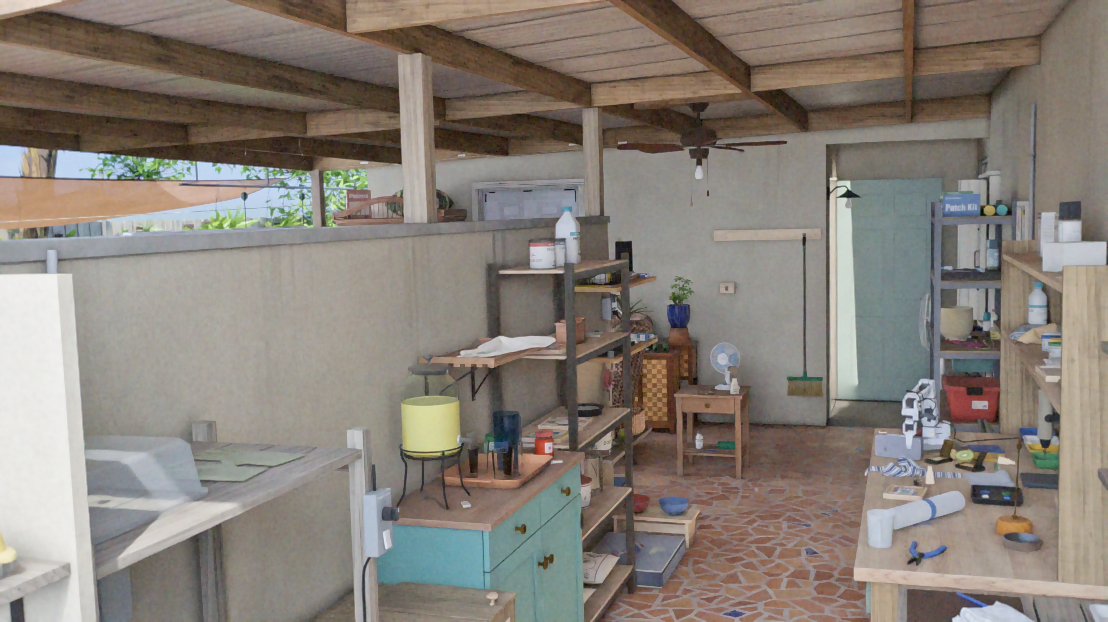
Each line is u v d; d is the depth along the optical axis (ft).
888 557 9.274
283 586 9.508
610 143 30.180
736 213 29.431
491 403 14.238
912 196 31.765
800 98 25.030
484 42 14.107
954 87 24.882
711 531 19.992
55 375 4.847
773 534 19.710
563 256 14.614
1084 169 12.562
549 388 16.538
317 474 7.178
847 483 23.194
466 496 11.636
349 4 10.755
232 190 31.893
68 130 19.283
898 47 17.068
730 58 16.213
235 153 29.322
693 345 29.404
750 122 28.949
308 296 9.883
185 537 5.869
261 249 9.162
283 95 17.901
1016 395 13.955
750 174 29.212
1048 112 15.836
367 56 14.621
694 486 23.266
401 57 12.322
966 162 31.948
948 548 9.473
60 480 4.898
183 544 8.192
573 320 13.733
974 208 20.358
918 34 15.850
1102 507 8.413
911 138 27.869
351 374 10.653
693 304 30.044
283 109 20.097
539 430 13.461
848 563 18.016
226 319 8.696
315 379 10.006
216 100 18.029
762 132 28.879
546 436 13.328
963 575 8.787
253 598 9.073
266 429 9.245
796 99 25.131
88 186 26.384
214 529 8.264
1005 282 13.861
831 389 33.216
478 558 10.704
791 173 28.879
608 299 19.283
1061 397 8.426
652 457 26.073
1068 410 8.418
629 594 16.827
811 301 29.052
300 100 18.784
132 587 7.655
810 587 16.942
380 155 30.669
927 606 8.267
